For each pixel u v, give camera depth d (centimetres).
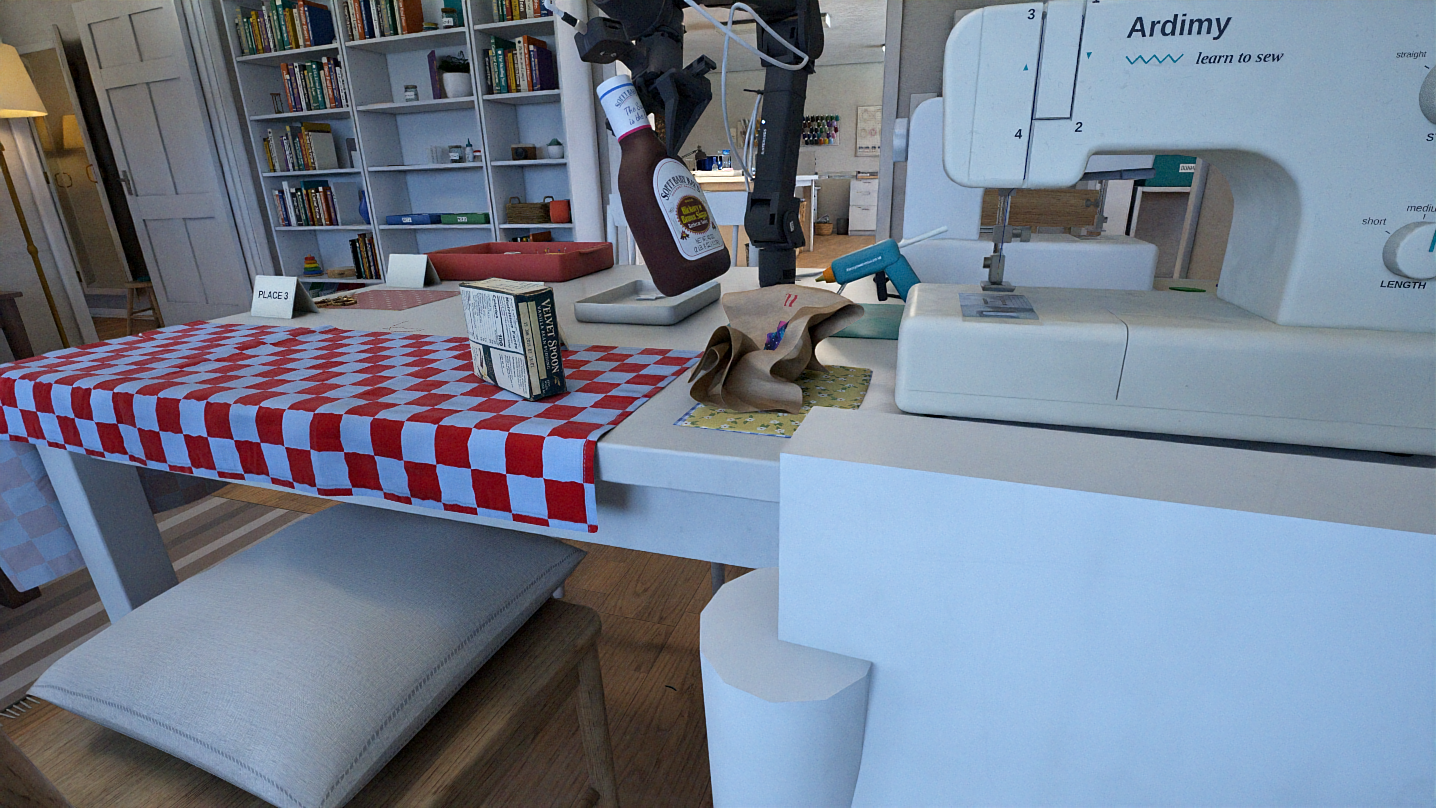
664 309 77.2
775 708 8.0
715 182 597.5
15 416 64.0
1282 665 6.6
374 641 51.9
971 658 7.9
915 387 45.0
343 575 59.0
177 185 378.4
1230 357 38.5
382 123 353.0
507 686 61.0
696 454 42.0
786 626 8.7
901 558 7.8
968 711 8.2
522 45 301.2
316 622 52.9
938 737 8.5
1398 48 33.3
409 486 49.3
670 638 134.4
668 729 111.8
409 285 112.7
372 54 341.9
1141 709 7.3
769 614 9.3
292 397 54.2
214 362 66.4
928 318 43.7
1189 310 44.3
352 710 47.4
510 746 60.3
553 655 65.0
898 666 8.3
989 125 40.6
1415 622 6.0
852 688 8.2
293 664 49.2
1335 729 6.6
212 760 46.4
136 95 365.5
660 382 56.4
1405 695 6.3
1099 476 7.1
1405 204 35.5
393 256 114.5
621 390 54.5
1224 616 6.7
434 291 107.4
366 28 321.8
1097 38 37.4
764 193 97.2
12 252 270.9
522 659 64.5
